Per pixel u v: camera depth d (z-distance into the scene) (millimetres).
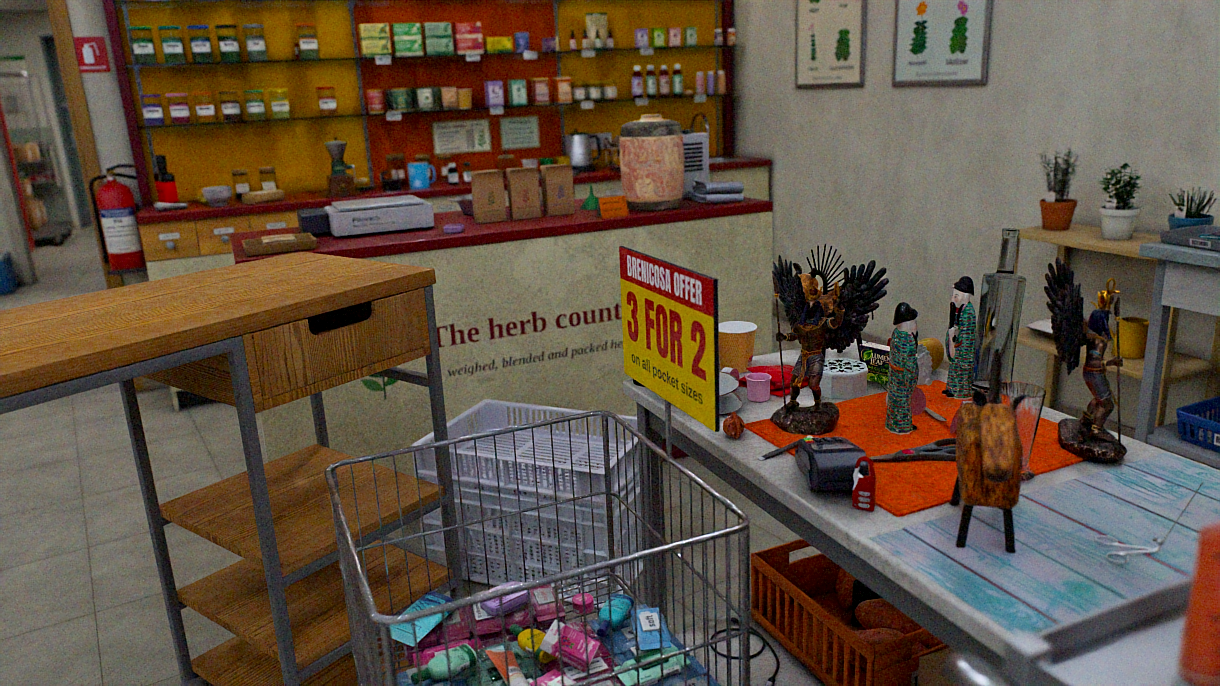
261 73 4272
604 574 1709
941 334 4015
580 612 1577
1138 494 1277
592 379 3095
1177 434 2604
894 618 1864
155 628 2421
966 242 3795
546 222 2972
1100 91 3123
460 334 2864
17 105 9854
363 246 2677
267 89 4298
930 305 4050
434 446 1521
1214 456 2452
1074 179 3271
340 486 2107
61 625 2457
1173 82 2885
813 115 4620
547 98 4674
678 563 2617
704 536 1170
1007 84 3478
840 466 1288
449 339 2853
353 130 4499
